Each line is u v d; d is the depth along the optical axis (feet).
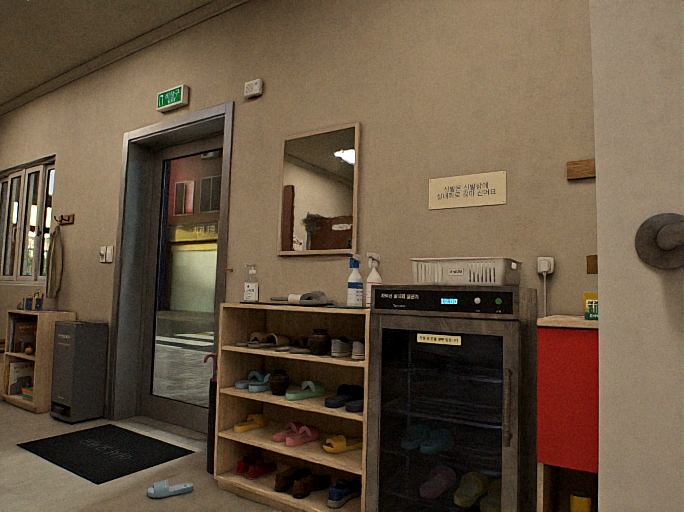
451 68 6.765
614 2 1.531
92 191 11.886
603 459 1.446
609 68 1.527
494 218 6.257
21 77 13.267
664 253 1.383
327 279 7.658
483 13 6.561
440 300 5.279
